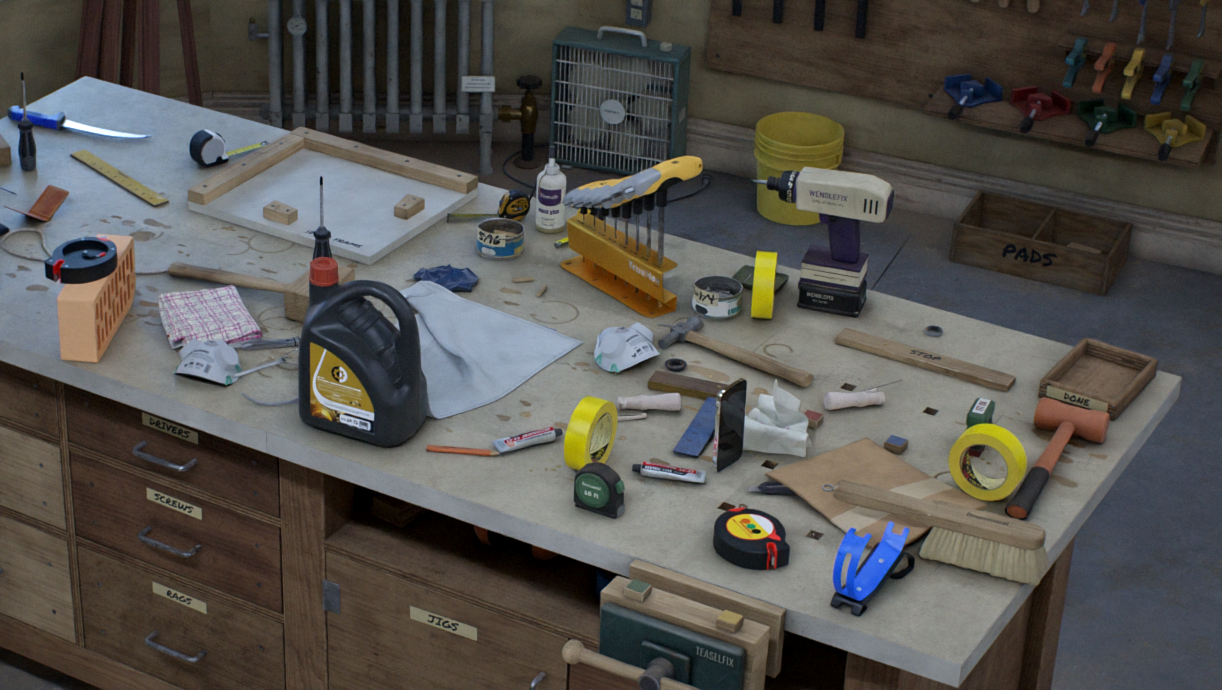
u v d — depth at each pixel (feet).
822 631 12.188
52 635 15.701
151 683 15.386
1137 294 21.458
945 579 12.483
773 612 12.213
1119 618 17.197
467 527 14.266
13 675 16.301
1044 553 12.533
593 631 13.412
